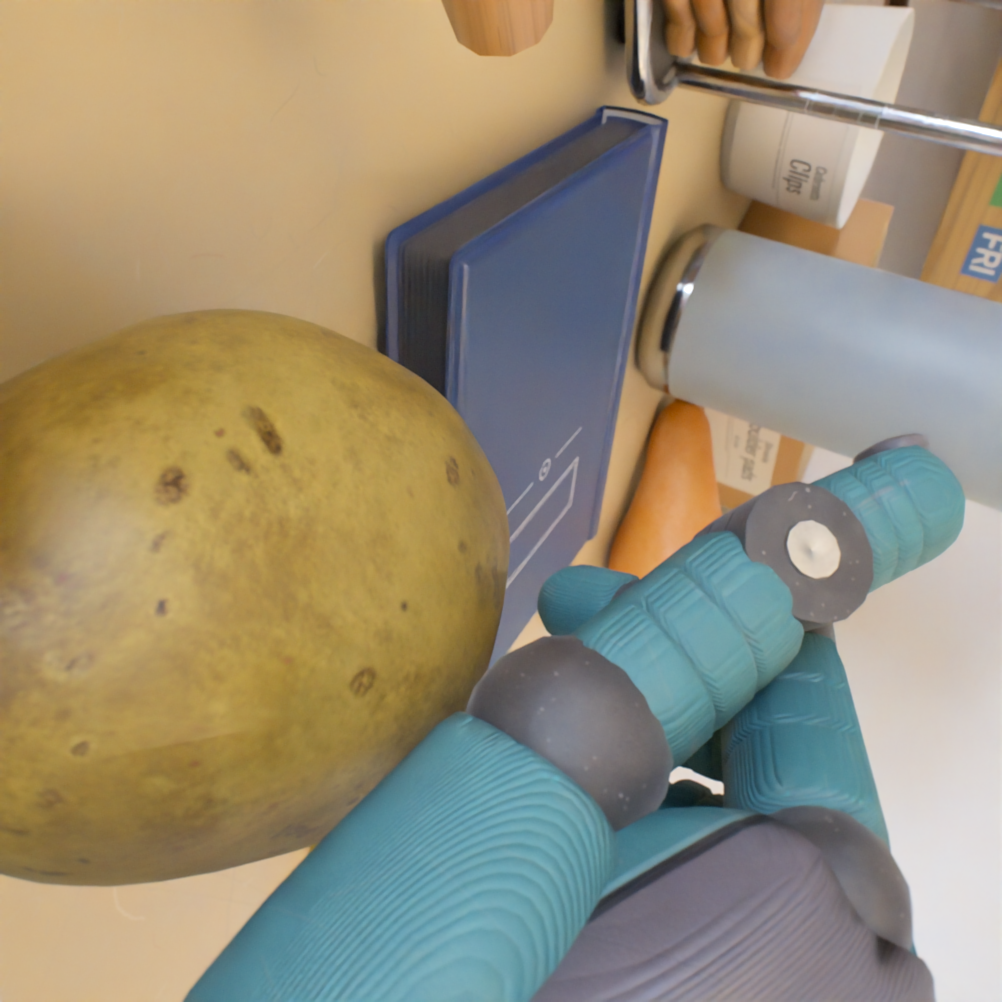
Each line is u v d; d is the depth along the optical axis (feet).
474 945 0.233
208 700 0.268
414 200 0.645
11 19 0.345
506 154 0.748
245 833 0.299
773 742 0.323
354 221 0.589
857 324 1.149
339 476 0.320
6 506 0.262
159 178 0.434
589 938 0.246
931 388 1.111
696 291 1.223
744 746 0.332
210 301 0.494
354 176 0.572
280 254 0.533
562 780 0.269
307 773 0.298
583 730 0.282
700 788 0.491
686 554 0.334
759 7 0.777
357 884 0.246
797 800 0.298
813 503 0.344
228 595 0.276
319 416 0.331
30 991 0.558
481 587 0.369
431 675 0.335
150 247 0.444
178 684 0.263
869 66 1.224
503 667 0.306
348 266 0.600
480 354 0.654
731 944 0.241
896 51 1.425
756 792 0.306
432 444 0.366
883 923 0.263
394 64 0.570
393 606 0.319
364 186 0.585
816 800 0.296
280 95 0.488
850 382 1.150
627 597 0.327
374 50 0.547
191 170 0.450
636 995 0.231
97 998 0.628
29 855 0.272
